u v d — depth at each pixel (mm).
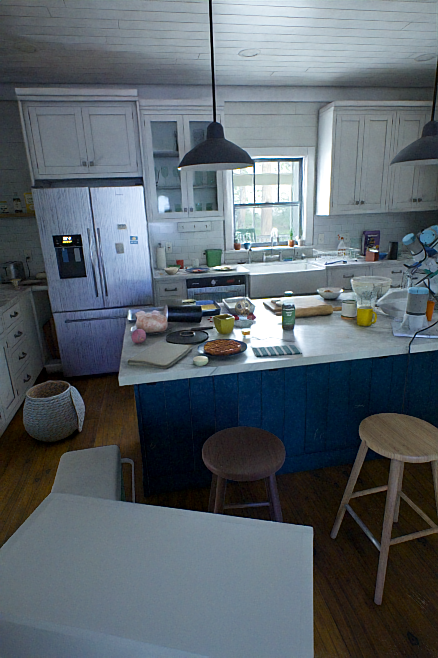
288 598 826
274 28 2759
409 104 4052
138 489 2289
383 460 2455
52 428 2681
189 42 2935
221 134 1854
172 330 2144
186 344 1888
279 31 2811
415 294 1882
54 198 3271
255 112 4153
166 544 971
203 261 4498
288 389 2215
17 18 2471
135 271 3565
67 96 3214
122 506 1101
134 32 2732
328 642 1453
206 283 3938
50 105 3255
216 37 2868
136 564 919
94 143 3401
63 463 1931
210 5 1723
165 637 760
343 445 2401
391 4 2487
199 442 2207
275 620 783
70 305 3546
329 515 2042
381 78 3997
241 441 1586
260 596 832
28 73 3444
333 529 1887
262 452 1510
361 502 2121
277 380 2185
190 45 2990
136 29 2690
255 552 938
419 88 4376
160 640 755
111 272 3529
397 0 2440
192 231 4378
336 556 1804
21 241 4086
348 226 4700
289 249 4655
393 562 1763
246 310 2299
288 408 2251
